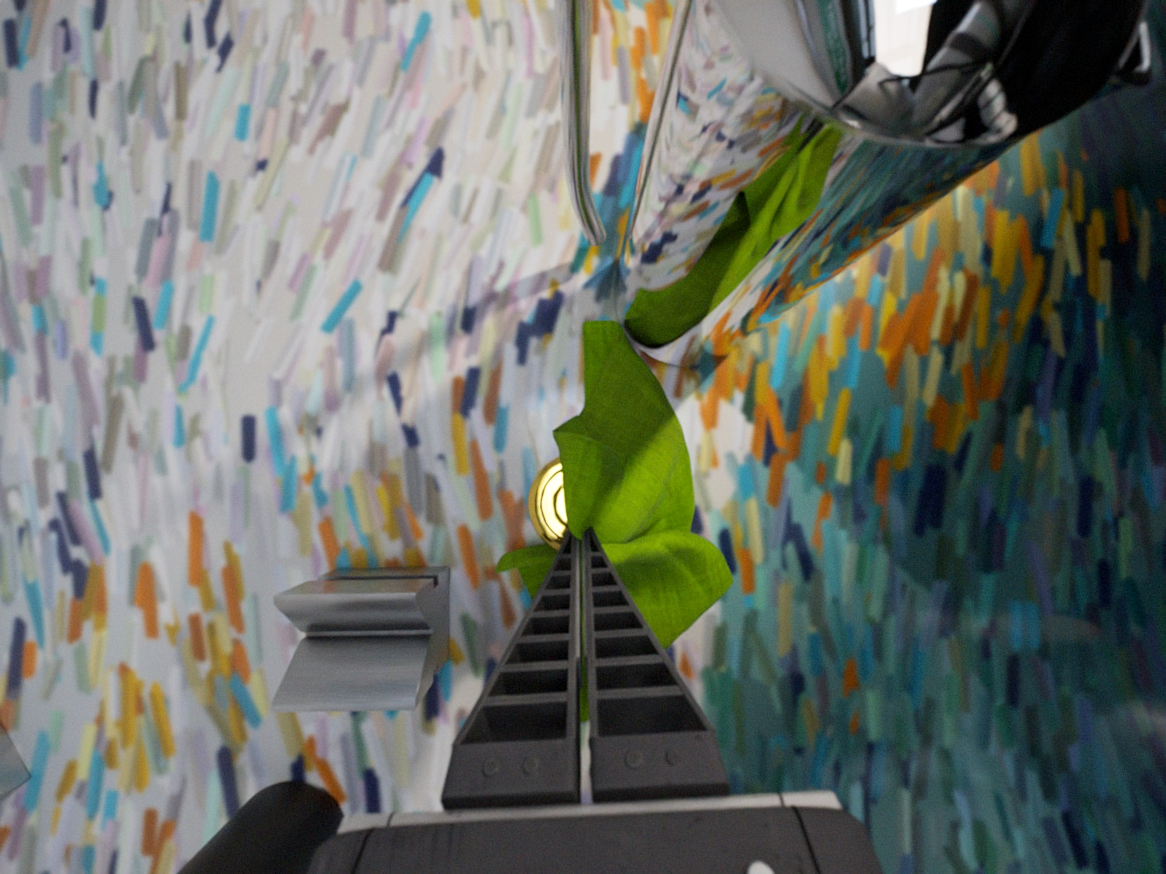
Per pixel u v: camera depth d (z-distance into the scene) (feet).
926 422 0.950
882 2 0.247
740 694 0.906
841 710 0.908
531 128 0.975
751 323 0.654
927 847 0.894
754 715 0.904
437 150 0.968
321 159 0.962
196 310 0.936
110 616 0.892
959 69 0.256
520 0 0.994
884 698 0.911
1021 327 0.968
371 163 0.963
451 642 0.902
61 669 0.884
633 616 0.508
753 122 0.325
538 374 0.941
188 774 0.876
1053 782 0.907
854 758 0.902
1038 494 0.945
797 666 0.912
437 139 0.970
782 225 0.401
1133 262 0.983
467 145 0.970
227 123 0.963
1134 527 0.944
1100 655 0.925
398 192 0.960
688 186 0.435
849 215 0.370
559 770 0.349
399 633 0.796
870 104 0.273
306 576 0.905
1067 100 0.277
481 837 0.303
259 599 0.900
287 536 0.909
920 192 0.343
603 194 0.969
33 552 0.897
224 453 0.918
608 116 0.980
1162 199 0.994
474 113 0.975
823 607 0.921
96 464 0.911
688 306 0.634
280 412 0.925
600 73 0.987
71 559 0.898
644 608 0.882
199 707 0.884
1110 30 0.258
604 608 0.513
